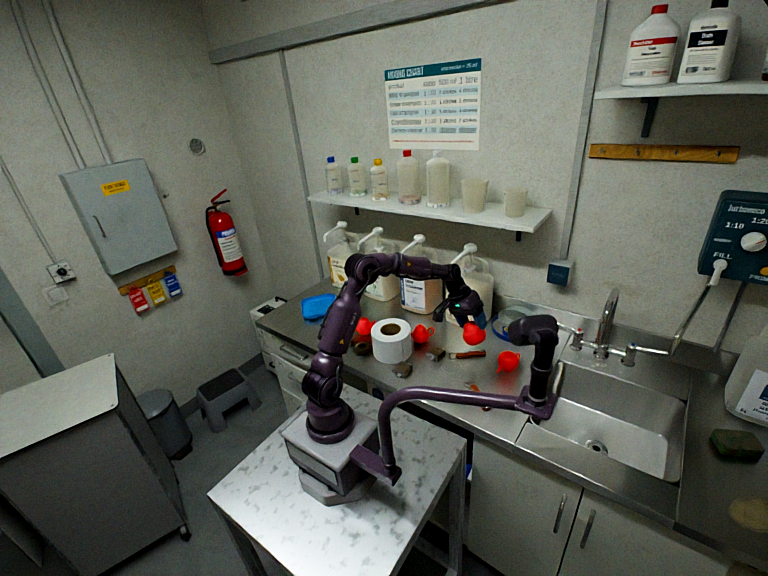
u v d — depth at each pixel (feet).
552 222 4.410
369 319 5.565
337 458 2.955
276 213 7.828
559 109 3.858
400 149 5.276
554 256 4.573
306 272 8.084
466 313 3.574
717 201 3.391
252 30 6.017
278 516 3.177
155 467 5.414
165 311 7.335
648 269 3.989
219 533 5.956
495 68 4.063
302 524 3.098
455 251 5.455
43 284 5.725
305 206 7.135
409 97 4.836
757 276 3.168
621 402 4.140
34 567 5.717
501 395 2.191
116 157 6.084
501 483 3.962
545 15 3.583
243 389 7.981
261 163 7.405
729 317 3.620
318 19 5.168
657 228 3.776
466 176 4.836
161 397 7.041
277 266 8.724
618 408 4.194
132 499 5.187
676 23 2.809
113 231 6.002
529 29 3.713
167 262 7.143
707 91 2.580
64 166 5.588
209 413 7.628
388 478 2.767
